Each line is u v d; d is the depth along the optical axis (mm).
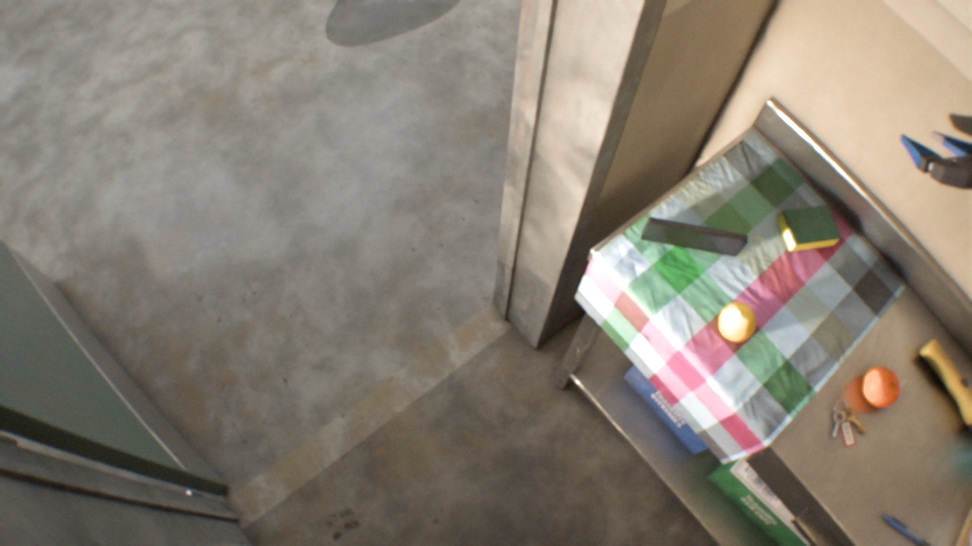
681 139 1259
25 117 2248
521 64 1017
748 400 996
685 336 1033
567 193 1169
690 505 1602
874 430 981
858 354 1032
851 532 916
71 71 2339
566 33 867
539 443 1853
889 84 902
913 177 966
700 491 1617
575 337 1521
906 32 818
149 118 2245
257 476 1783
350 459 1815
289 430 1839
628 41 774
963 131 831
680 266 1081
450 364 1933
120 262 2019
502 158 2211
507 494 1795
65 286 1978
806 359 1025
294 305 1985
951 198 919
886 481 948
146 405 1723
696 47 925
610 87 866
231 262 2033
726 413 1016
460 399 1894
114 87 2303
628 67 823
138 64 2348
